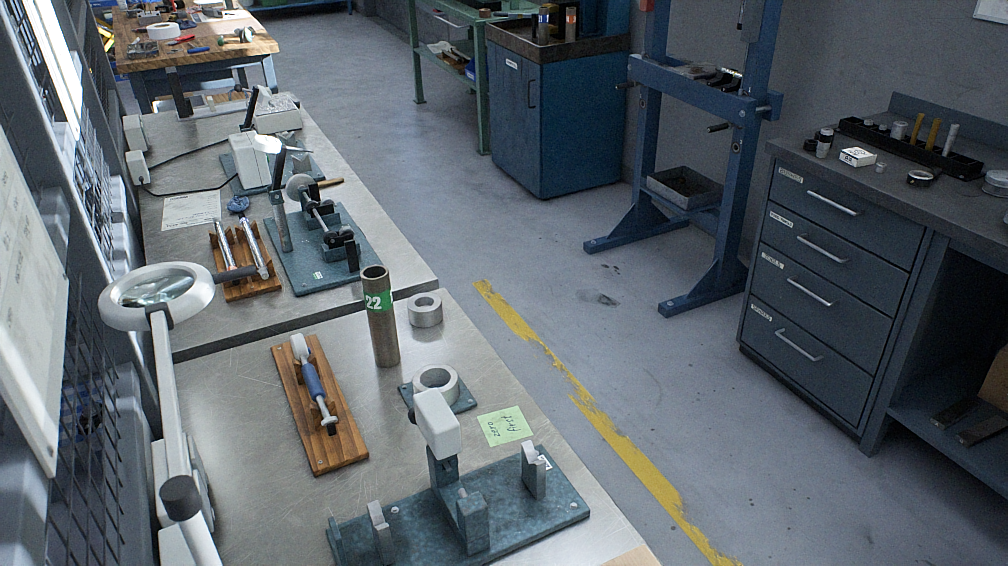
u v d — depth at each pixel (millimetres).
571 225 3622
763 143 3015
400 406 1218
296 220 1802
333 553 955
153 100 4747
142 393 1190
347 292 1531
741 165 2670
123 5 4291
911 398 2146
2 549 471
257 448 1141
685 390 2530
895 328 2008
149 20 3967
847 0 2476
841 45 2545
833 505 2085
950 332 2163
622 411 2445
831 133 2053
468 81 4394
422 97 5350
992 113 2136
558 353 2727
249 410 1218
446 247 3456
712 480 2176
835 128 2288
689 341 2773
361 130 4882
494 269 3269
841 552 1949
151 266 1013
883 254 1979
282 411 1214
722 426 2373
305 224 1782
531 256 3363
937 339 2145
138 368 1165
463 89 5629
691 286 3109
